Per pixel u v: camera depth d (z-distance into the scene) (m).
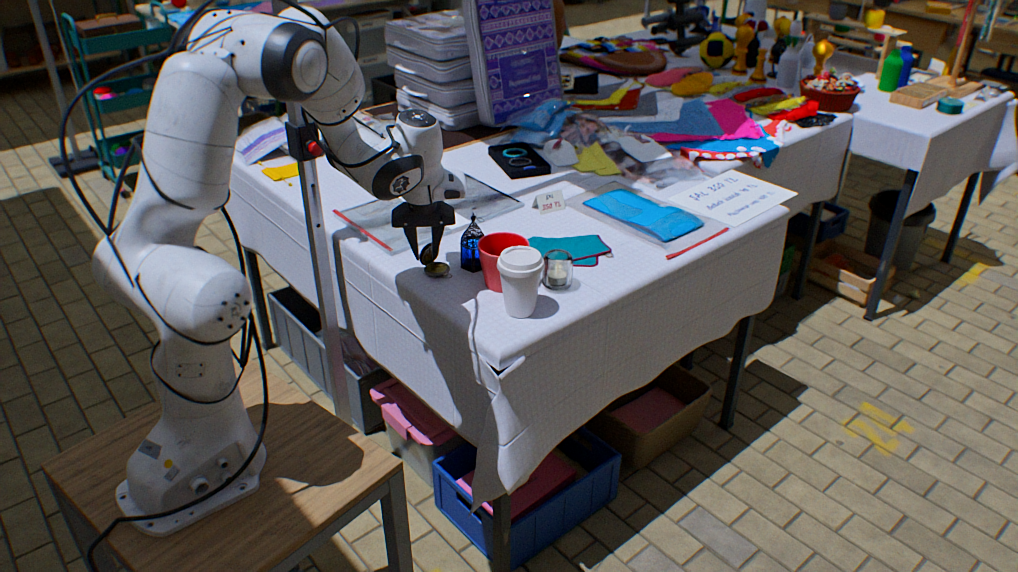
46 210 3.580
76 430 2.283
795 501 2.064
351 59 1.131
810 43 2.796
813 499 2.070
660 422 2.249
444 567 1.878
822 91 2.529
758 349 2.665
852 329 2.772
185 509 1.080
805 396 2.446
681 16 3.051
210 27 0.979
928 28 4.073
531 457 1.524
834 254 3.074
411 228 1.544
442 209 1.521
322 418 1.265
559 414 1.586
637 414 2.264
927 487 2.105
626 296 1.592
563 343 1.510
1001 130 2.847
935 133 2.424
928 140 2.405
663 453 2.224
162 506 1.053
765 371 2.557
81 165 3.954
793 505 2.052
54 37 5.590
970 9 2.567
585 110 2.558
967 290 3.007
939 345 2.686
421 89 2.392
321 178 2.063
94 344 2.661
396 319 1.680
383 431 2.304
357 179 1.360
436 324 1.540
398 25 2.379
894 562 1.888
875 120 2.522
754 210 1.906
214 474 1.092
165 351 0.978
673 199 1.958
